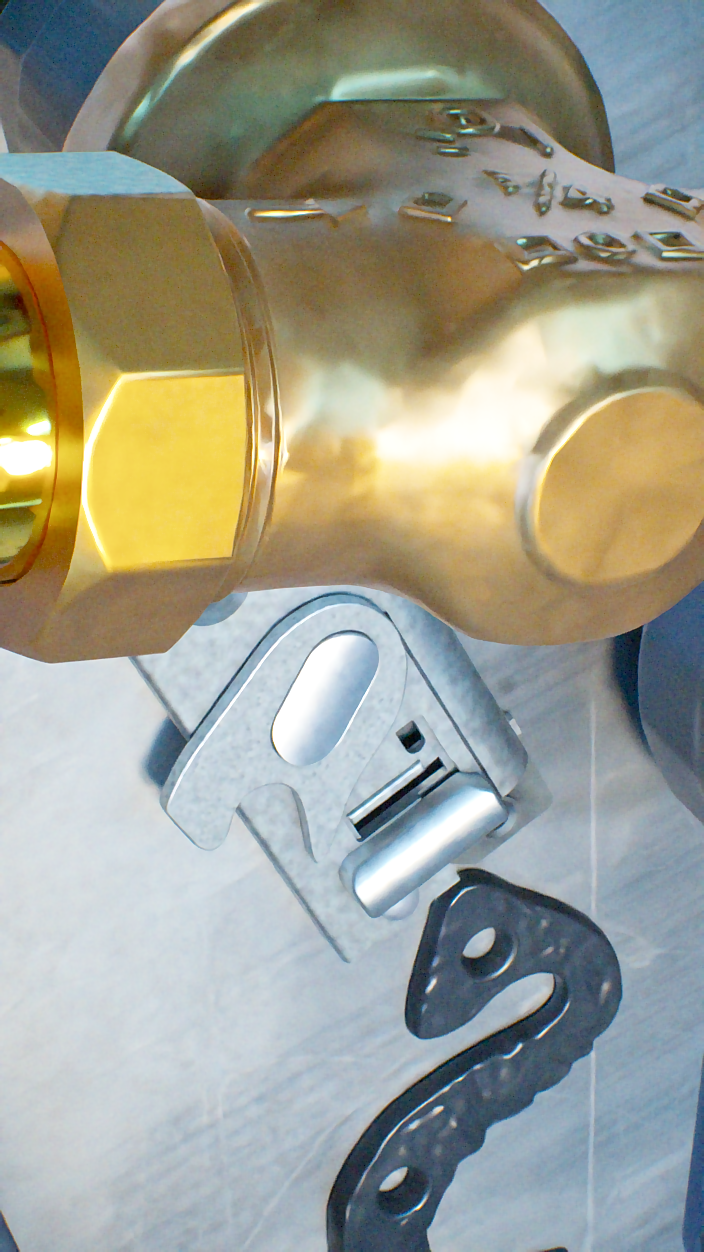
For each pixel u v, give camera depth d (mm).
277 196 328
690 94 467
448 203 312
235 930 499
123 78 336
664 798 523
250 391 294
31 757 470
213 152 332
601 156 357
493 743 495
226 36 333
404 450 302
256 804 481
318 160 327
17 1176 502
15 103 377
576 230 311
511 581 310
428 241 307
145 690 473
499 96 340
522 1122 541
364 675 474
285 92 332
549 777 511
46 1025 492
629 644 506
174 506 291
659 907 533
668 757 496
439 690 486
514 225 310
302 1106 520
